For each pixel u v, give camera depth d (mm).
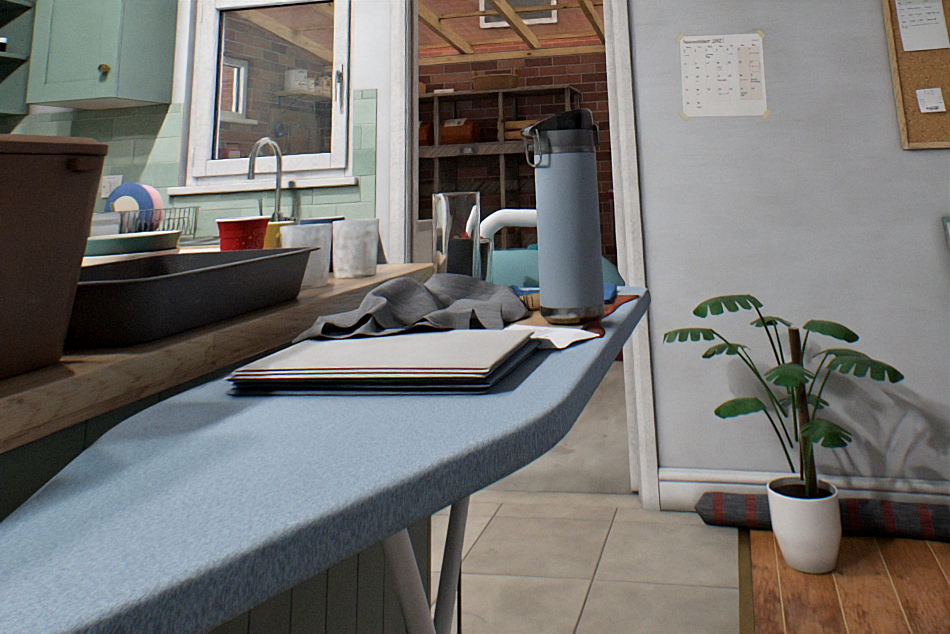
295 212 3180
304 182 3276
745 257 2914
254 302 1071
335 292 1220
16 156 750
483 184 6381
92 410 753
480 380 716
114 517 487
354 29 3448
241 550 433
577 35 6594
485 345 806
